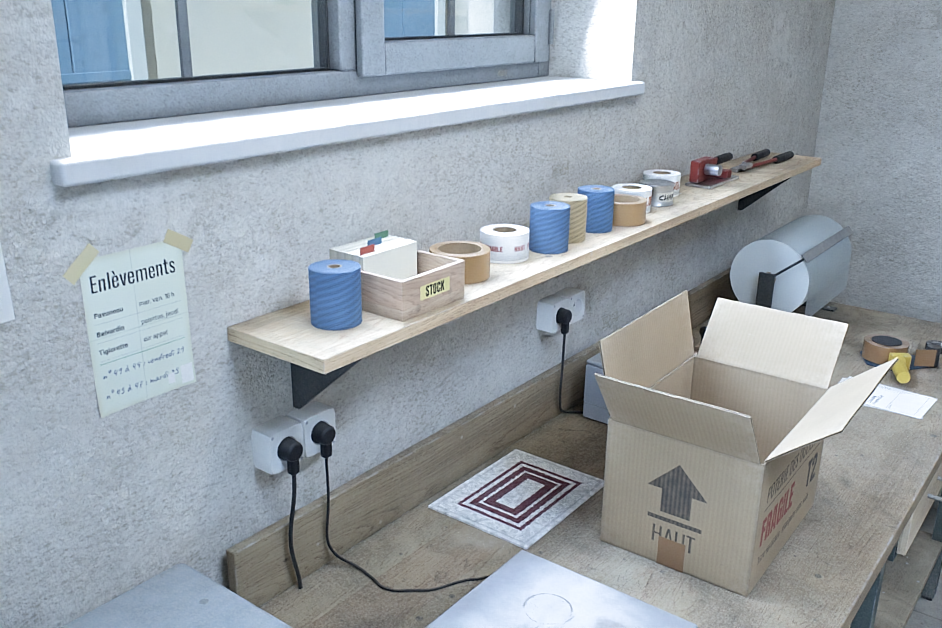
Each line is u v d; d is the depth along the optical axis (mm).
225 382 1330
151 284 1192
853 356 2468
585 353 2144
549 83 2054
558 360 2125
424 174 1593
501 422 1900
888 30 3112
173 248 1208
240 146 1231
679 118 2374
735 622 1408
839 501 1752
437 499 1743
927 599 2909
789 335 1736
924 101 3100
